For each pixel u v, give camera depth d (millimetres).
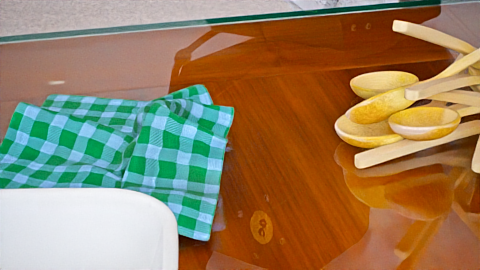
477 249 746
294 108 898
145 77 937
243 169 824
